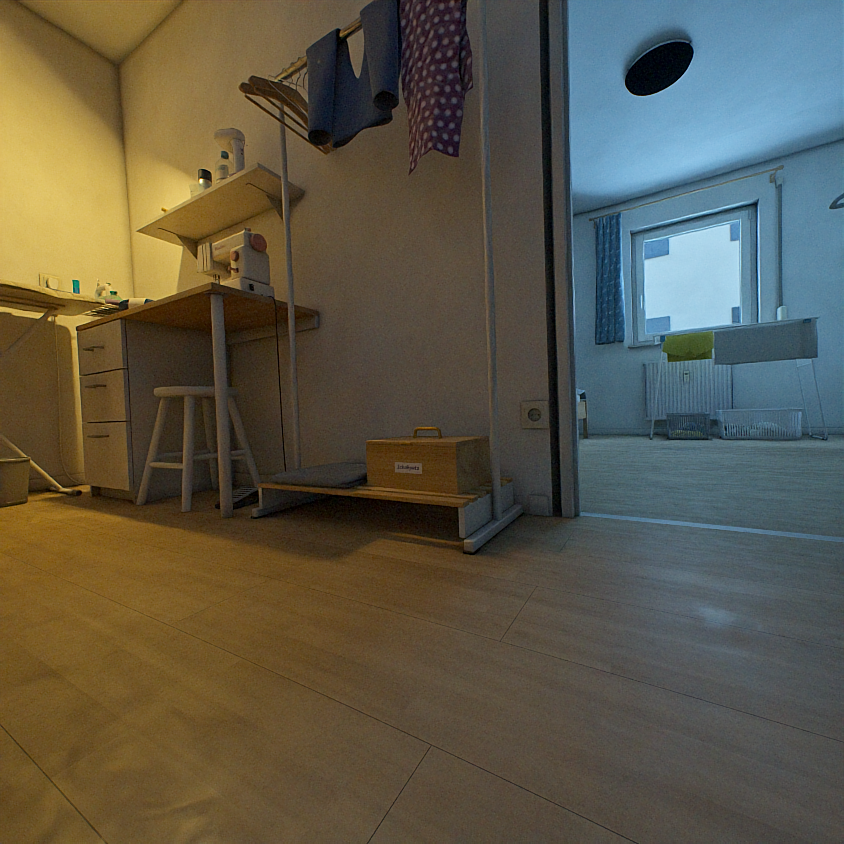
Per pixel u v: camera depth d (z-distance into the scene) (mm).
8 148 1966
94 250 2237
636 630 569
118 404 1584
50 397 2062
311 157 1614
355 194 1506
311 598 702
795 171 3458
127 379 1567
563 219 1126
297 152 1654
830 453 2276
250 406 1871
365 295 1498
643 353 4067
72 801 350
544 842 300
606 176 3650
